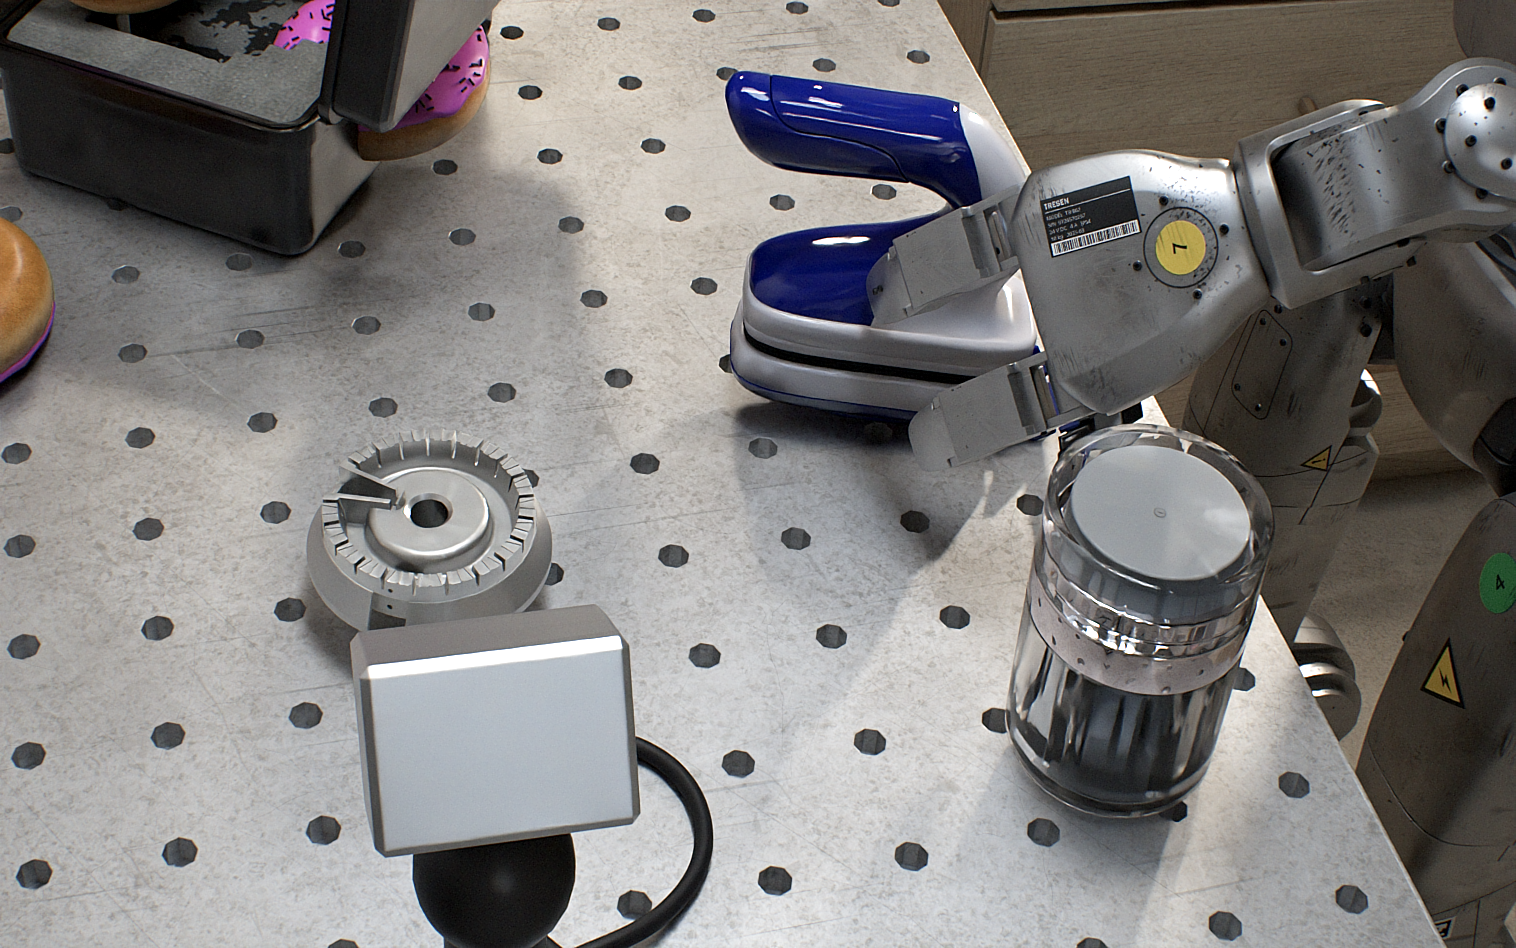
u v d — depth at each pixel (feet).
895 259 2.972
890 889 2.695
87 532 3.004
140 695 2.815
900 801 2.790
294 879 2.639
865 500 3.158
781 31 3.968
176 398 3.200
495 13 3.944
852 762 2.828
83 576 2.948
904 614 3.012
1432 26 5.837
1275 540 4.289
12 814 2.670
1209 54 5.727
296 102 3.337
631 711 1.182
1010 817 2.785
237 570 2.977
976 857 2.738
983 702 2.913
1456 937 3.886
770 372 3.175
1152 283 2.740
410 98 3.255
